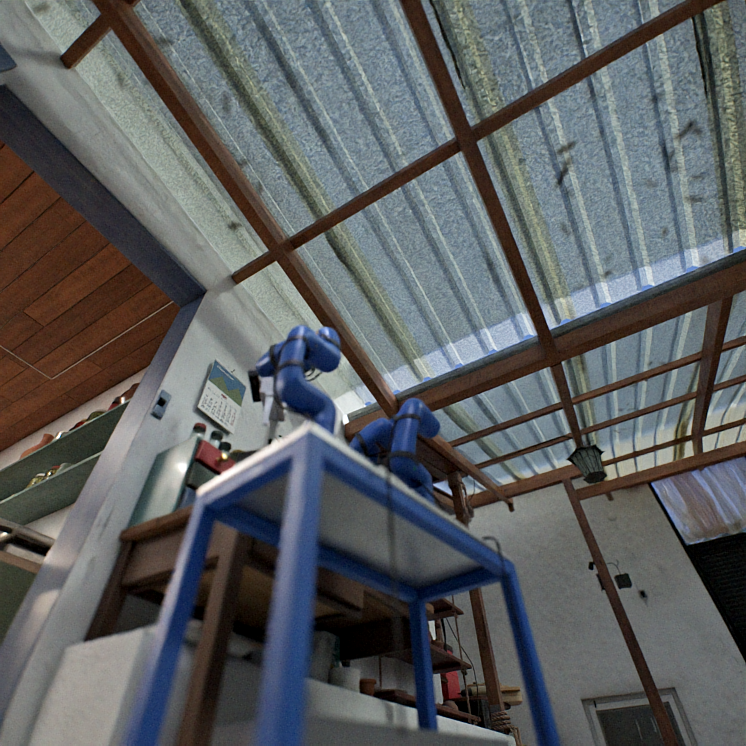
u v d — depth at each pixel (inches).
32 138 60.20
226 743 23.38
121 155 71.23
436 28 63.36
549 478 182.24
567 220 79.68
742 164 71.15
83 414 123.42
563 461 178.29
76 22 65.19
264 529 35.96
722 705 139.85
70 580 40.65
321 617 50.66
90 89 70.46
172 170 77.62
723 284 77.01
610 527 193.94
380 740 23.26
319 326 95.31
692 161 71.45
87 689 32.55
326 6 63.34
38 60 62.23
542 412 124.72
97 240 92.69
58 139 61.18
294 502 24.68
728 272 78.04
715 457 156.89
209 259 83.00
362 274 88.48
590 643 170.54
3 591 53.72
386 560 43.31
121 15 58.59
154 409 56.66
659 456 189.01
